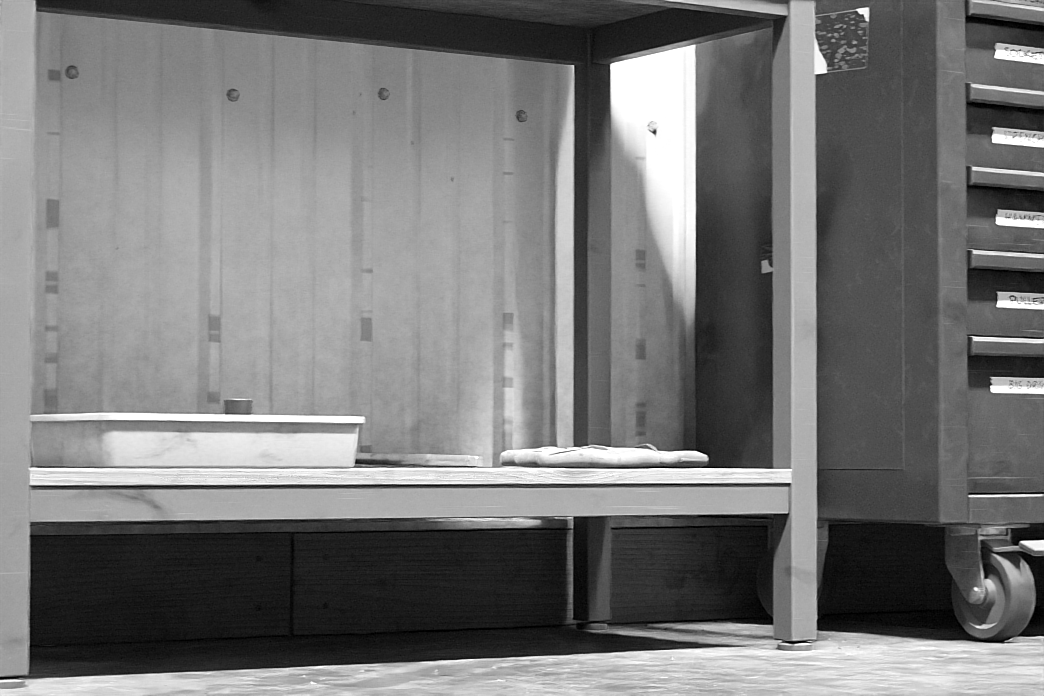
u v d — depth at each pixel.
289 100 3.456
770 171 3.550
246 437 2.859
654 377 3.763
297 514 2.807
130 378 3.315
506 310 3.607
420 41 3.443
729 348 3.619
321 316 3.469
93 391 3.287
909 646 3.249
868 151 3.373
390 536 3.488
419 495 2.891
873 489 3.347
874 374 3.351
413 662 2.979
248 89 3.423
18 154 2.643
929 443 3.257
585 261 3.576
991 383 3.325
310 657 3.049
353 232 3.496
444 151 3.584
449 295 3.576
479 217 3.611
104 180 3.303
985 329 3.323
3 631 2.615
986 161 3.335
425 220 3.563
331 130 3.489
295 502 2.806
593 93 3.585
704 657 3.064
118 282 3.311
